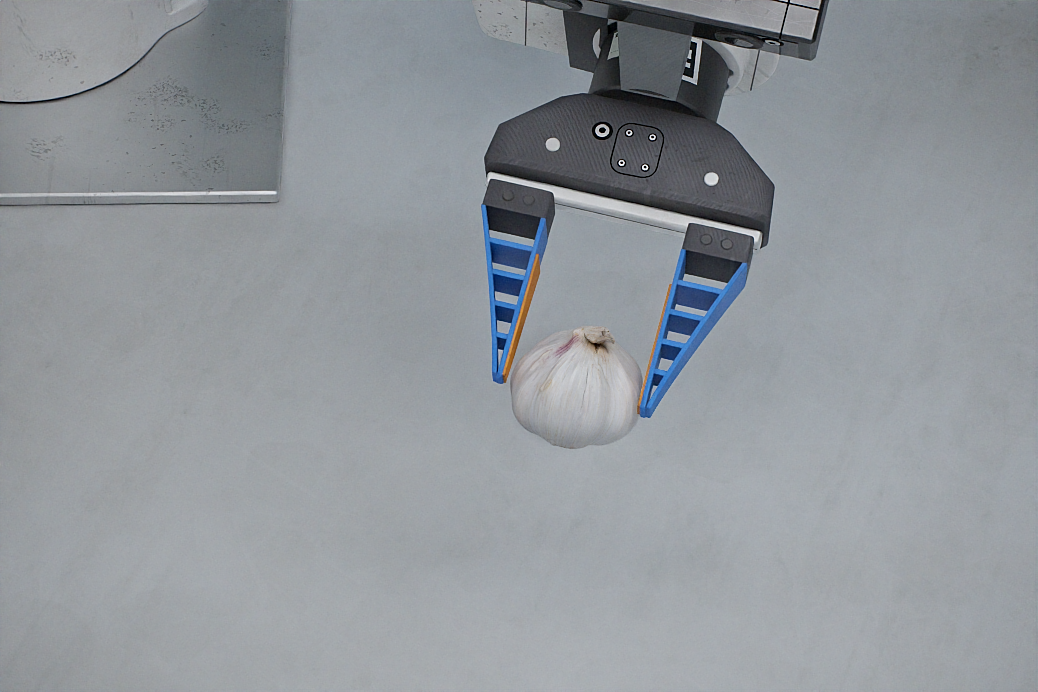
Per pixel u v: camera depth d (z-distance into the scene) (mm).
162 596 998
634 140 878
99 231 1143
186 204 1156
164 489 1037
